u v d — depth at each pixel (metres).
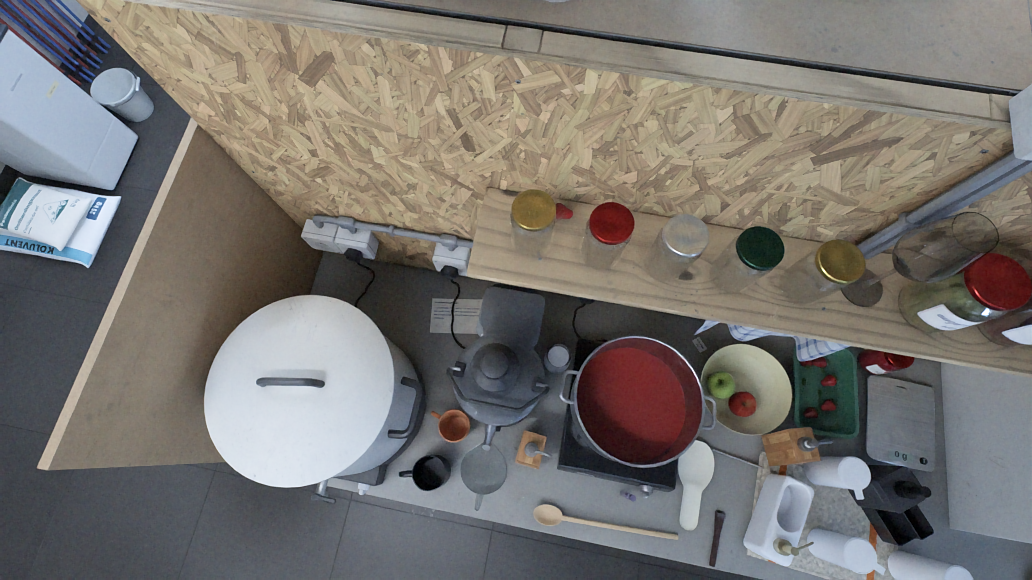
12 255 2.510
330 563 2.079
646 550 1.264
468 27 0.631
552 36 0.625
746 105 0.616
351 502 2.147
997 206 0.707
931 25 0.620
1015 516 1.107
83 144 2.378
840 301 0.858
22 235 2.353
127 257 2.497
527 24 0.635
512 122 0.739
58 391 2.307
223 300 1.091
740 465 1.319
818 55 0.610
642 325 1.433
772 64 0.607
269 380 0.932
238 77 0.764
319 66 0.702
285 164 1.014
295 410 0.954
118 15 0.682
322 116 0.821
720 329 1.426
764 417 1.326
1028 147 0.543
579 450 1.275
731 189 0.794
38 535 2.130
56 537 2.126
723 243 0.893
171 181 0.892
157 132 2.707
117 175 2.587
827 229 0.851
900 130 0.606
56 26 2.709
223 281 1.080
